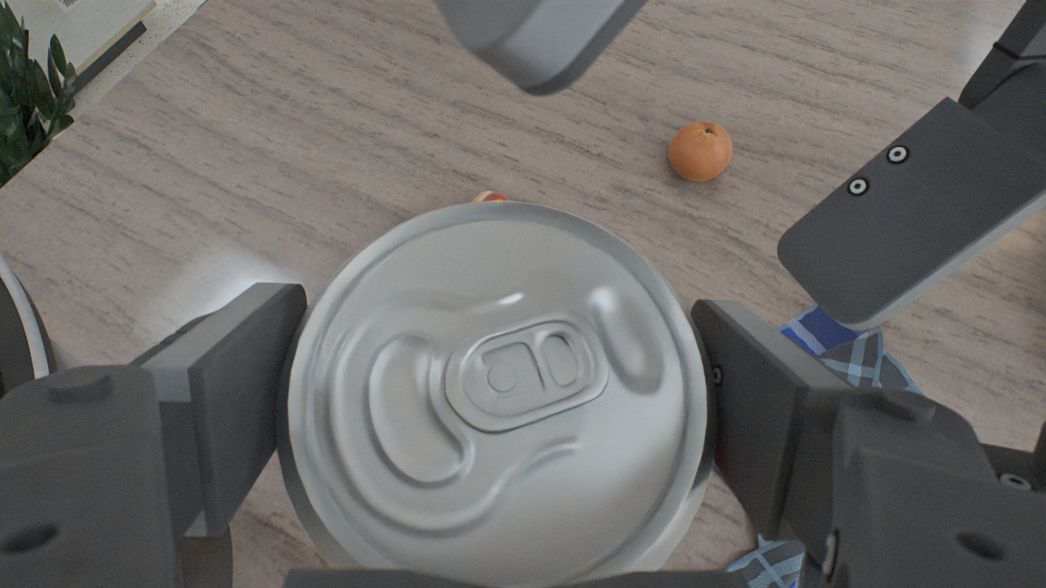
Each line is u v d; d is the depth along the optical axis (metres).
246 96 0.649
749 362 0.082
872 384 0.459
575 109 0.630
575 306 0.090
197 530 0.070
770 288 0.526
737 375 0.086
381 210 0.574
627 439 0.083
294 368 0.084
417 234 0.096
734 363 0.087
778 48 0.668
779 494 0.074
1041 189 0.087
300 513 0.080
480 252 0.093
